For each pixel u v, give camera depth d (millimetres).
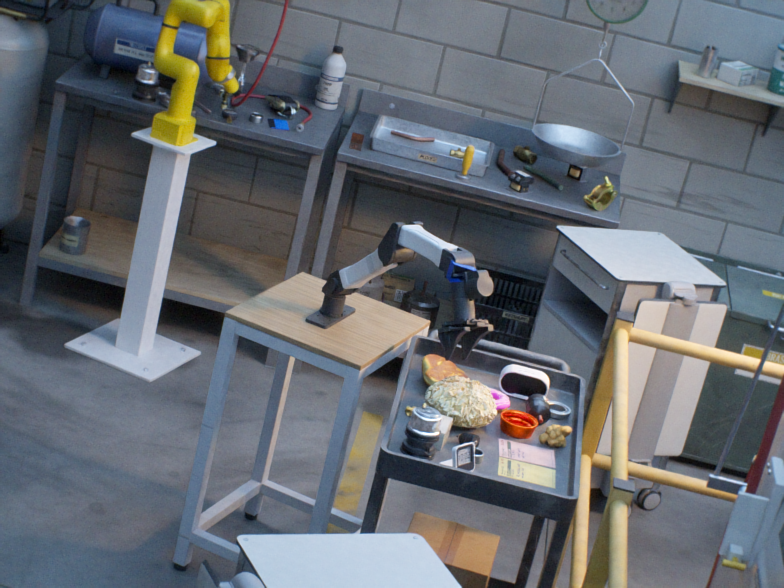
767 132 7403
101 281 7305
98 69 7276
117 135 7707
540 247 7664
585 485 5684
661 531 6805
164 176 6903
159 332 7413
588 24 7341
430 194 7643
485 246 7689
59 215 7850
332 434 5507
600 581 4755
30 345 7058
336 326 5631
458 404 5150
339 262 7783
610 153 7187
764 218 7521
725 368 7185
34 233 7266
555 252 6816
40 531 5884
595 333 6696
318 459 6731
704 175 7490
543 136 7225
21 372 6841
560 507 4851
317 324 5598
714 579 4859
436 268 7745
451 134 7359
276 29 7485
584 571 5210
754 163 7450
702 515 6995
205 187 7738
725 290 7272
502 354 5665
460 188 6991
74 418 6610
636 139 7472
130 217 7818
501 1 7349
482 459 5042
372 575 4287
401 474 4869
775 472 4430
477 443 5102
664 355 6503
